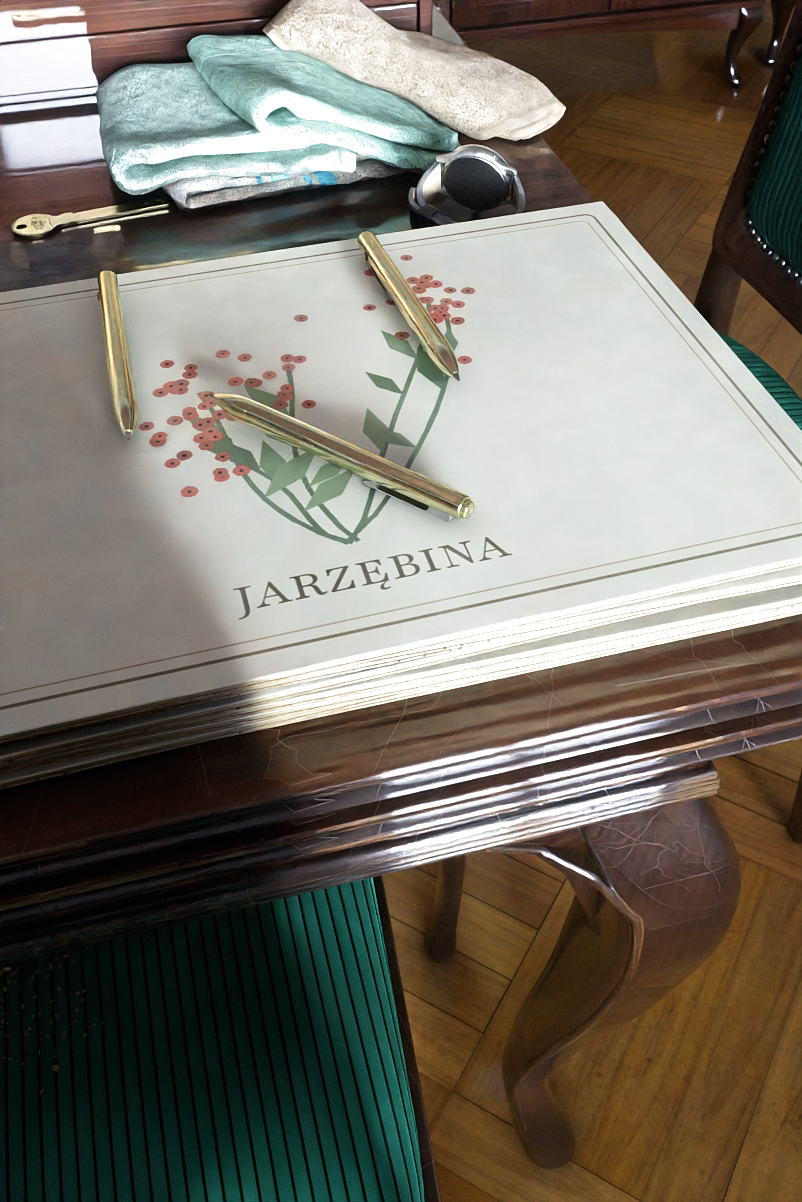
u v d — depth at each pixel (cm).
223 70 71.7
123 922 51.8
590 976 69.8
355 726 41.7
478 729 41.5
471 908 120.4
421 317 51.9
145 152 67.2
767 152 100.7
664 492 45.3
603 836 57.7
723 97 266.1
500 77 76.5
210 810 39.2
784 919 119.1
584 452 47.1
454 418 48.8
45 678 38.8
